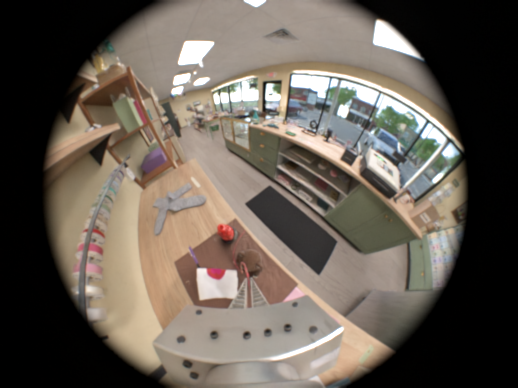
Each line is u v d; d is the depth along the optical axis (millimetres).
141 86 272
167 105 2650
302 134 1123
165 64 723
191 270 269
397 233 377
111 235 155
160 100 3419
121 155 365
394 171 402
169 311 144
